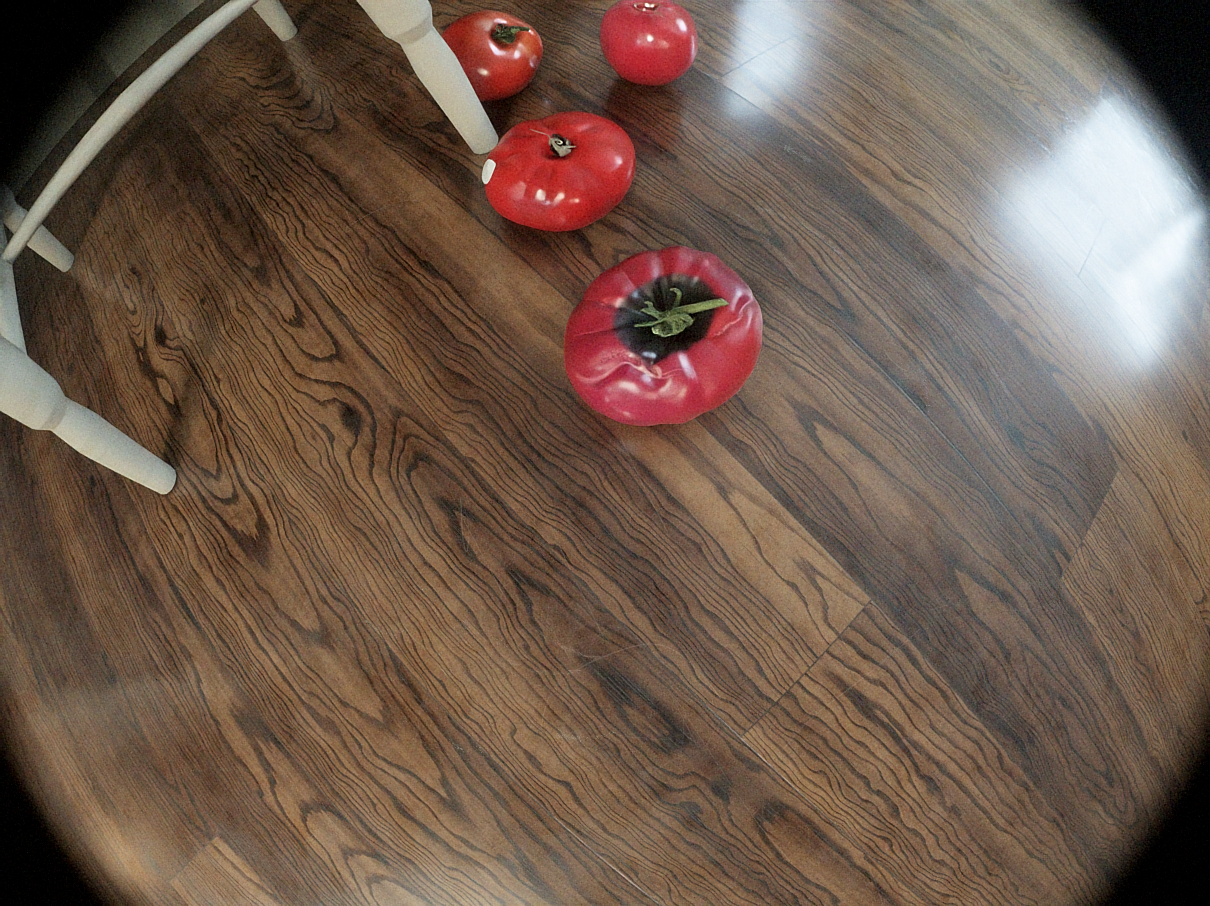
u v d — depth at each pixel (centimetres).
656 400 32.5
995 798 33.1
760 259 41.4
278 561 38.7
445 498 39.0
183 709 36.7
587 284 41.5
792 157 43.2
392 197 43.8
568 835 34.6
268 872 34.0
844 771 34.6
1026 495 37.4
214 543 39.1
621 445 39.2
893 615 36.4
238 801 35.2
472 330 41.2
